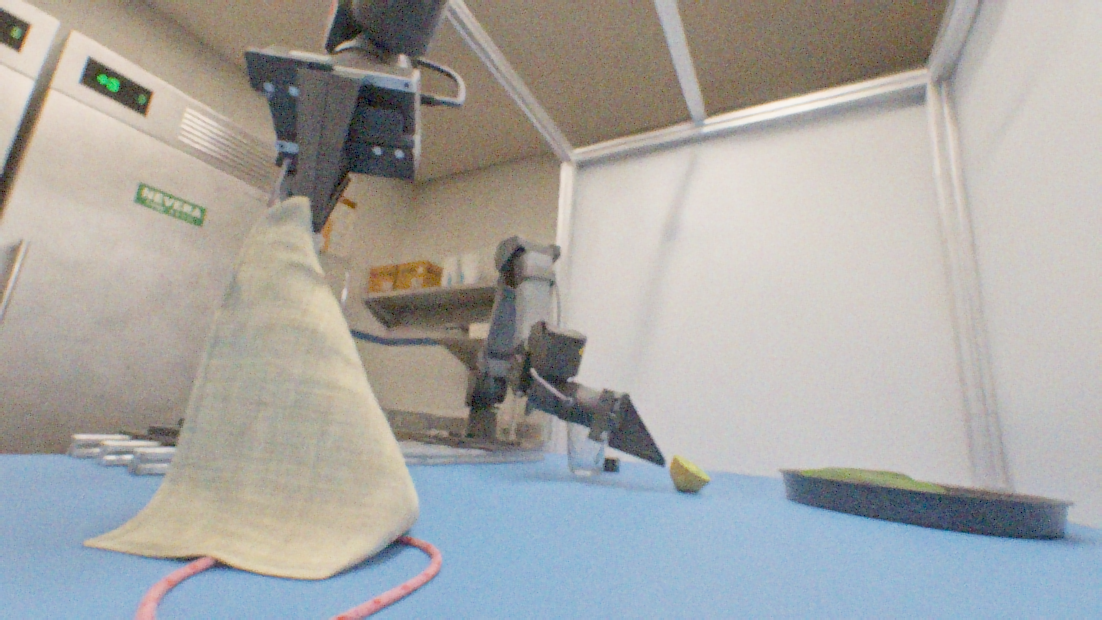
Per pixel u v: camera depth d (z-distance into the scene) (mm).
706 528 370
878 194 1108
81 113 1375
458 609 169
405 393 3098
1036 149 711
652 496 543
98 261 1395
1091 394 602
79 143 1369
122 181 1452
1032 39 705
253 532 212
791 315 1135
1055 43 643
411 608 166
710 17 1954
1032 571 318
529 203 2980
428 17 346
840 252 1116
